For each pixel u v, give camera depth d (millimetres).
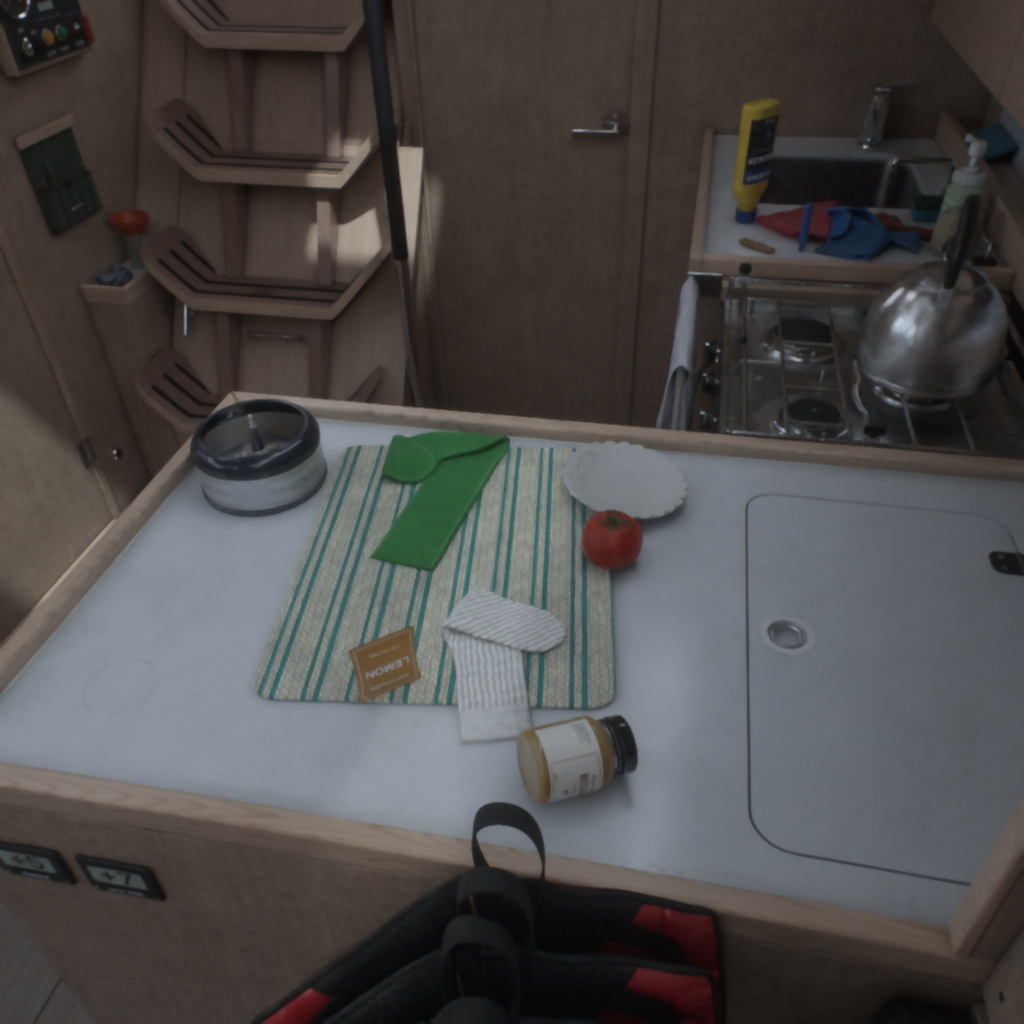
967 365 1170
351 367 2350
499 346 2661
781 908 624
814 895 652
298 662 836
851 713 780
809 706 787
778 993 680
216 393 2425
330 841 676
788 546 958
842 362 1369
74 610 906
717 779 730
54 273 2150
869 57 2004
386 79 1861
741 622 870
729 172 1949
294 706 801
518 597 898
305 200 2339
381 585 917
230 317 2335
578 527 984
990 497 1017
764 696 797
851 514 999
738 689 804
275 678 821
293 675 823
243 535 996
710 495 1033
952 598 890
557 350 2630
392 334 2323
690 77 2100
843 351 1384
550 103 2199
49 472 2195
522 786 729
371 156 2267
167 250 2310
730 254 1592
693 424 1748
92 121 2230
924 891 653
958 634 851
